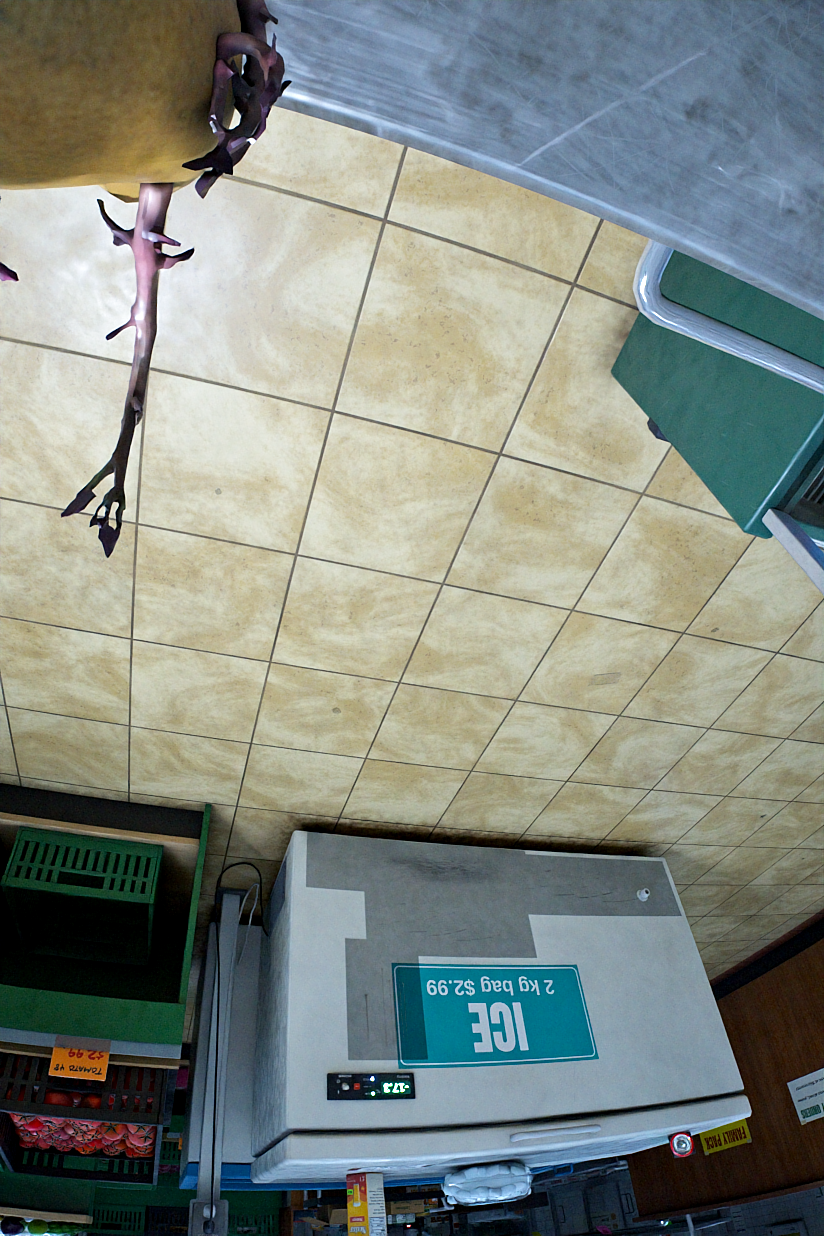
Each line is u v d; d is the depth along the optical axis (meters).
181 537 1.195
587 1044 1.579
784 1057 2.922
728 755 1.842
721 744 1.798
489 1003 1.598
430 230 0.879
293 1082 1.330
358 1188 1.413
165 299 0.911
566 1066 1.522
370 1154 1.256
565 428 1.106
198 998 2.272
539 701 1.595
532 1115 1.409
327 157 0.805
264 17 0.058
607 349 1.014
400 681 1.506
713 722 1.722
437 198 0.850
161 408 1.025
